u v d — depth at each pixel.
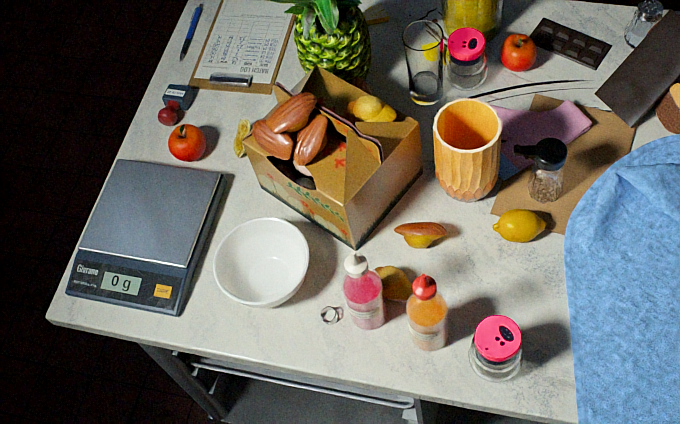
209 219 1.208
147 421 2.015
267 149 1.104
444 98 1.297
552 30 1.334
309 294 1.146
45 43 2.770
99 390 2.075
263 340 1.119
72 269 1.191
